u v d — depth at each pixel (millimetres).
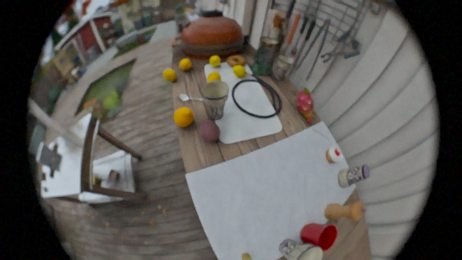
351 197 292
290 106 485
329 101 540
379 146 292
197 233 853
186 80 516
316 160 369
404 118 139
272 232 251
